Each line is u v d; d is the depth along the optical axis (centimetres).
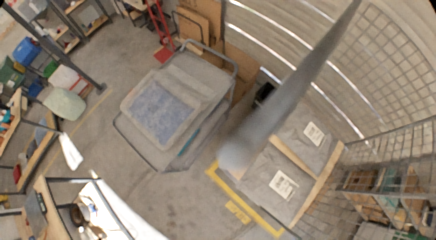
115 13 271.1
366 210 118.7
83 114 184.1
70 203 125.6
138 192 152.1
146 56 213.1
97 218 121.6
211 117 126.1
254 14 113.3
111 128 176.4
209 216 145.0
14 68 128.1
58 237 58.1
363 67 71.3
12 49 118.3
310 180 70.1
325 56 11.4
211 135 158.2
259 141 9.0
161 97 80.3
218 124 161.8
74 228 109.7
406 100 53.0
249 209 146.6
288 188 67.6
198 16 152.0
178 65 100.3
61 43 214.8
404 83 49.9
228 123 176.8
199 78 96.4
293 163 74.9
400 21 33.4
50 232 58.3
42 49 181.4
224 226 141.3
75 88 173.3
